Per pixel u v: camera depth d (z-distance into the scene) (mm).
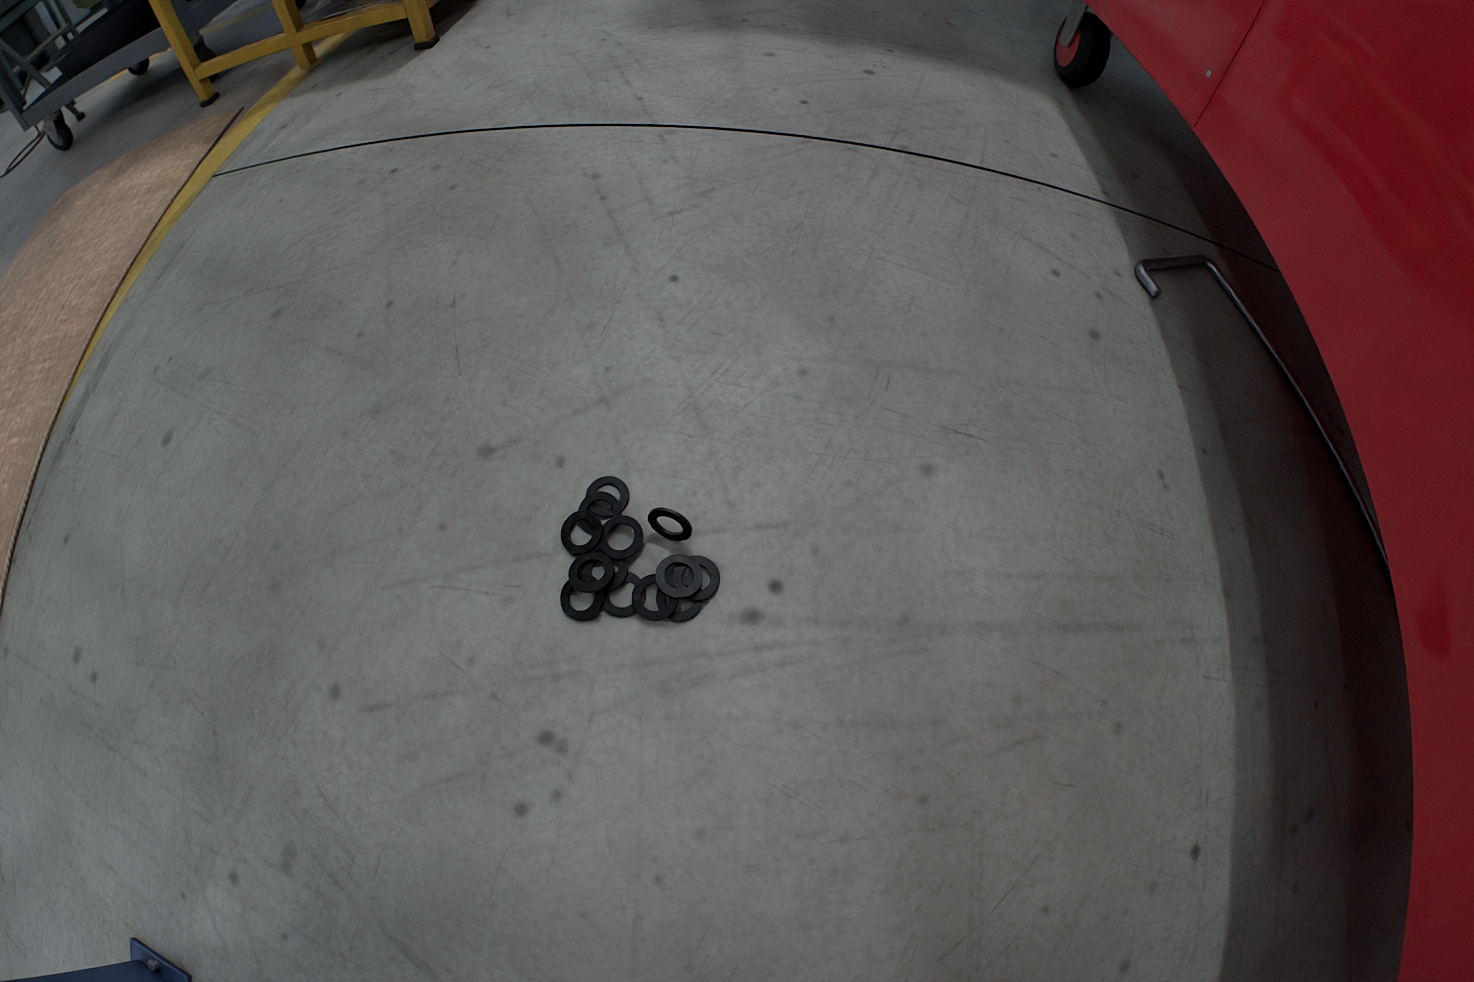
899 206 511
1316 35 191
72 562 345
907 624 358
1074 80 651
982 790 317
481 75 619
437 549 368
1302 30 202
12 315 475
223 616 340
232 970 239
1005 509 390
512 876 291
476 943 273
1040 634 356
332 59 694
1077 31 595
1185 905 277
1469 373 143
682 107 572
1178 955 263
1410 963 108
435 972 262
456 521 376
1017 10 816
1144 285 490
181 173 571
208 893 259
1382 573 377
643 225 487
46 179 688
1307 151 237
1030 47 730
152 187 561
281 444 396
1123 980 260
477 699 332
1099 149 600
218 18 989
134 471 383
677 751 325
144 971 209
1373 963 224
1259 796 304
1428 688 160
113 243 512
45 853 237
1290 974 240
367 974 255
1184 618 360
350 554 363
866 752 327
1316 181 237
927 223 503
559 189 509
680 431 406
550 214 494
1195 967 257
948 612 361
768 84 601
